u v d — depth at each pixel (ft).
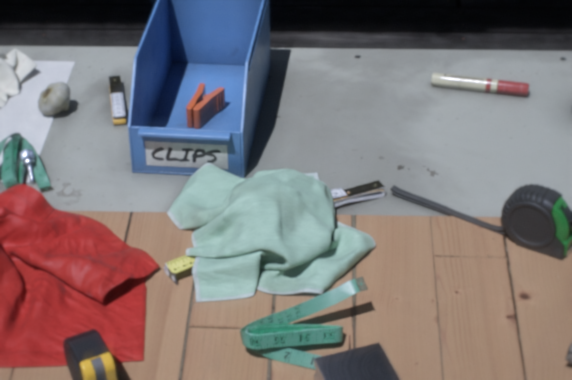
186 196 5.253
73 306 4.791
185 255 4.954
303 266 4.932
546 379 4.453
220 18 6.044
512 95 5.944
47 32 12.380
